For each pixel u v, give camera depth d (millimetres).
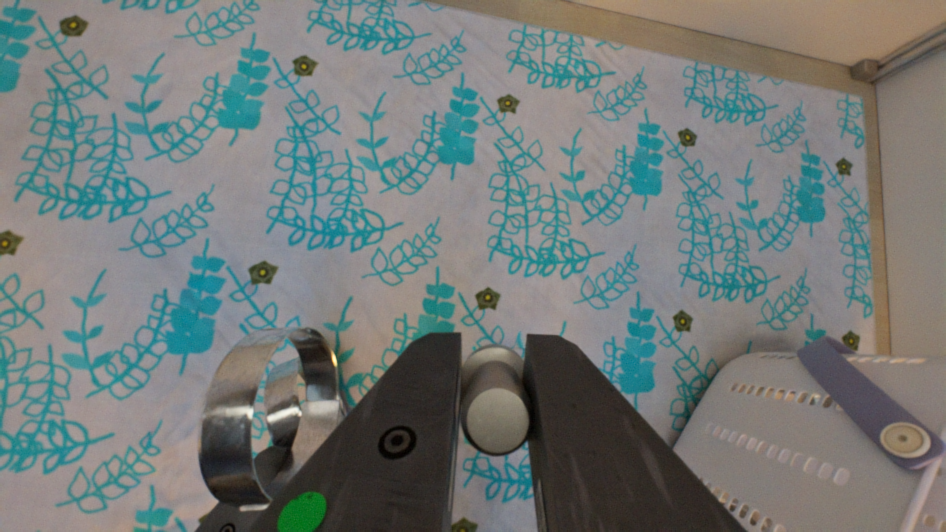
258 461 213
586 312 380
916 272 411
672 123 424
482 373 112
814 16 409
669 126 423
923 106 422
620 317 384
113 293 321
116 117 341
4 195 319
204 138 349
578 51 419
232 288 336
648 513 64
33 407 302
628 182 406
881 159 459
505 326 366
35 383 304
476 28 405
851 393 229
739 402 318
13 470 294
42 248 318
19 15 340
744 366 345
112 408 310
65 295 316
